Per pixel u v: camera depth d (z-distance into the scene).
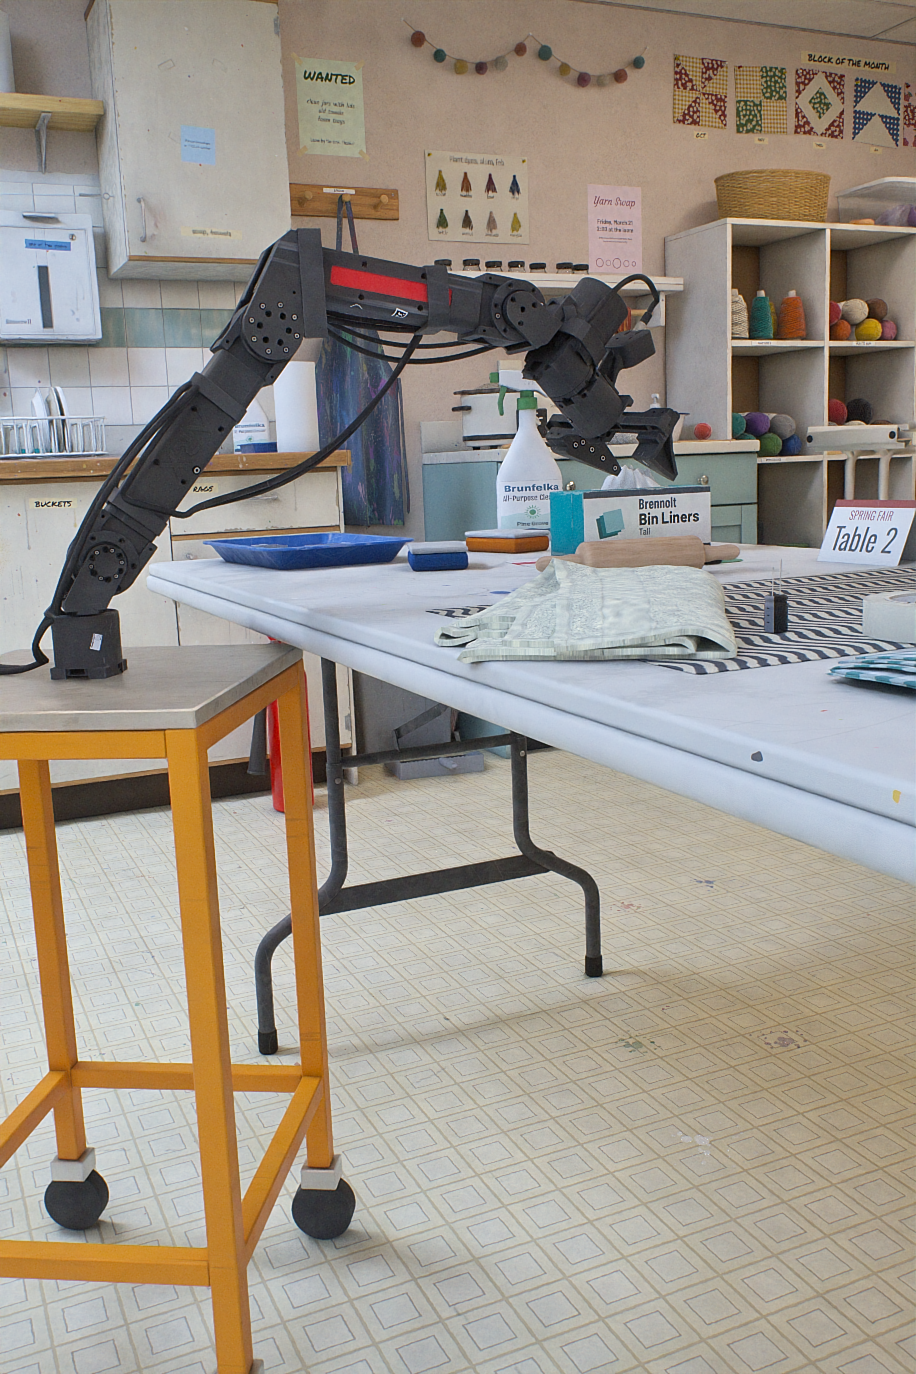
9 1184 1.539
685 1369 1.182
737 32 4.249
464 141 3.895
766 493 4.501
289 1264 1.362
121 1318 1.285
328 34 3.672
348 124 3.734
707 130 4.254
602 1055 1.810
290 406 3.206
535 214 4.031
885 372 4.447
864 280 4.492
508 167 3.964
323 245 3.754
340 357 3.776
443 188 3.884
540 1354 1.209
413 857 2.761
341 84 3.708
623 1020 1.920
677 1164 1.524
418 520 4.010
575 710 0.700
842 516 1.423
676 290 4.088
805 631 0.872
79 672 1.139
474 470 3.626
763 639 0.843
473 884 1.972
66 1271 1.066
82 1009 2.038
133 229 3.208
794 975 2.060
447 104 3.855
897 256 4.337
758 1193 1.458
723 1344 1.213
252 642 3.227
